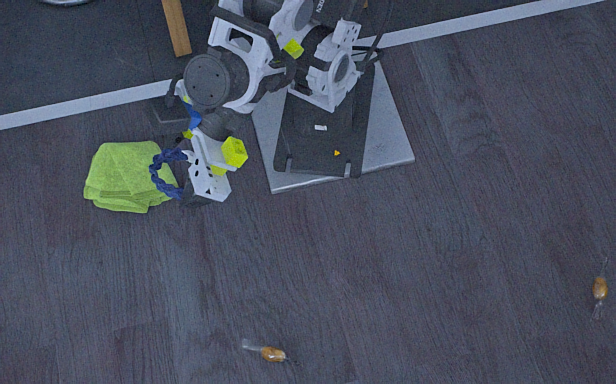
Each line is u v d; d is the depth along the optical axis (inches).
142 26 104.93
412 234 53.15
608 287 50.78
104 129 58.23
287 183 54.87
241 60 43.80
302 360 49.41
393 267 52.08
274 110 57.80
